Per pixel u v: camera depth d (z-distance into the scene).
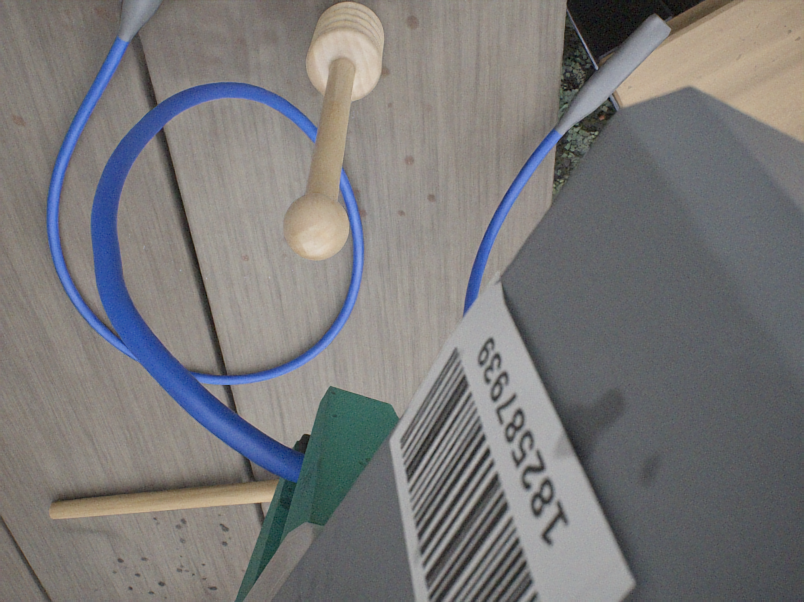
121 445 0.337
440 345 0.296
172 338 0.298
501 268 0.273
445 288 0.280
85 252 0.275
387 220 0.263
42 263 0.278
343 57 0.201
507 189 0.254
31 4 0.222
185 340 0.299
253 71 0.233
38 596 0.413
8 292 0.287
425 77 0.232
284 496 0.097
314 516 0.073
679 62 0.293
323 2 0.220
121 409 0.323
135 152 0.133
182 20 0.224
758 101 0.302
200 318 0.293
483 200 0.257
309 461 0.087
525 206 0.258
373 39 0.205
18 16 0.225
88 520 0.370
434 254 0.271
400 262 0.273
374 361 0.302
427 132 0.243
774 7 0.280
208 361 0.305
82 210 0.264
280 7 0.221
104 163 0.253
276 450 0.094
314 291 0.282
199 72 0.233
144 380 0.312
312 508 0.074
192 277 0.282
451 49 0.227
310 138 0.228
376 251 0.271
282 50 0.228
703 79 0.297
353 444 0.088
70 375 0.312
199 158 0.251
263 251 0.272
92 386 0.315
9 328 0.298
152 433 0.332
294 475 0.094
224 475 0.347
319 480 0.078
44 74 0.235
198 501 0.342
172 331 0.296
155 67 0.233
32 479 0.353
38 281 0.283
